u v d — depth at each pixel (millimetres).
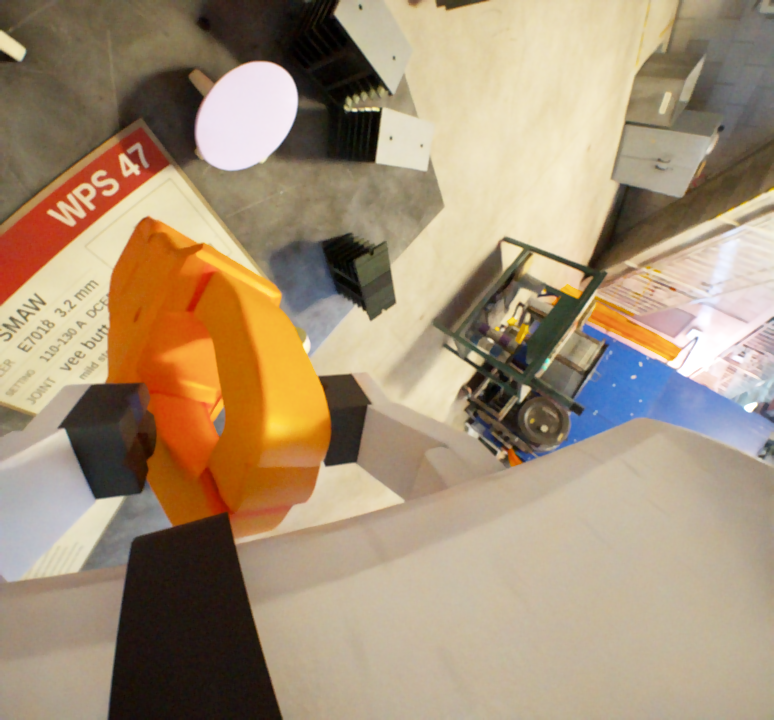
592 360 2685
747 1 1826
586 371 2665
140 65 175
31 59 136
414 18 903
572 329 1979
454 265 1966
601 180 3133
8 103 140
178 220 249
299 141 285
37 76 143
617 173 3203
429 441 55
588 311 1998
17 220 171
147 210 228
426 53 1011
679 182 2748
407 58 230
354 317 1585
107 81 168
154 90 189
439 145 1319
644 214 4243
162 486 56
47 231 187
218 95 182
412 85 1056
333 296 436
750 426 2566
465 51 1109
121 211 215
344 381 71
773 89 2130
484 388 3416
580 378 2805
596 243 4513
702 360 5501
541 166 2043
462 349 2221
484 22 1080
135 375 72
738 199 2538
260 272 336
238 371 52
